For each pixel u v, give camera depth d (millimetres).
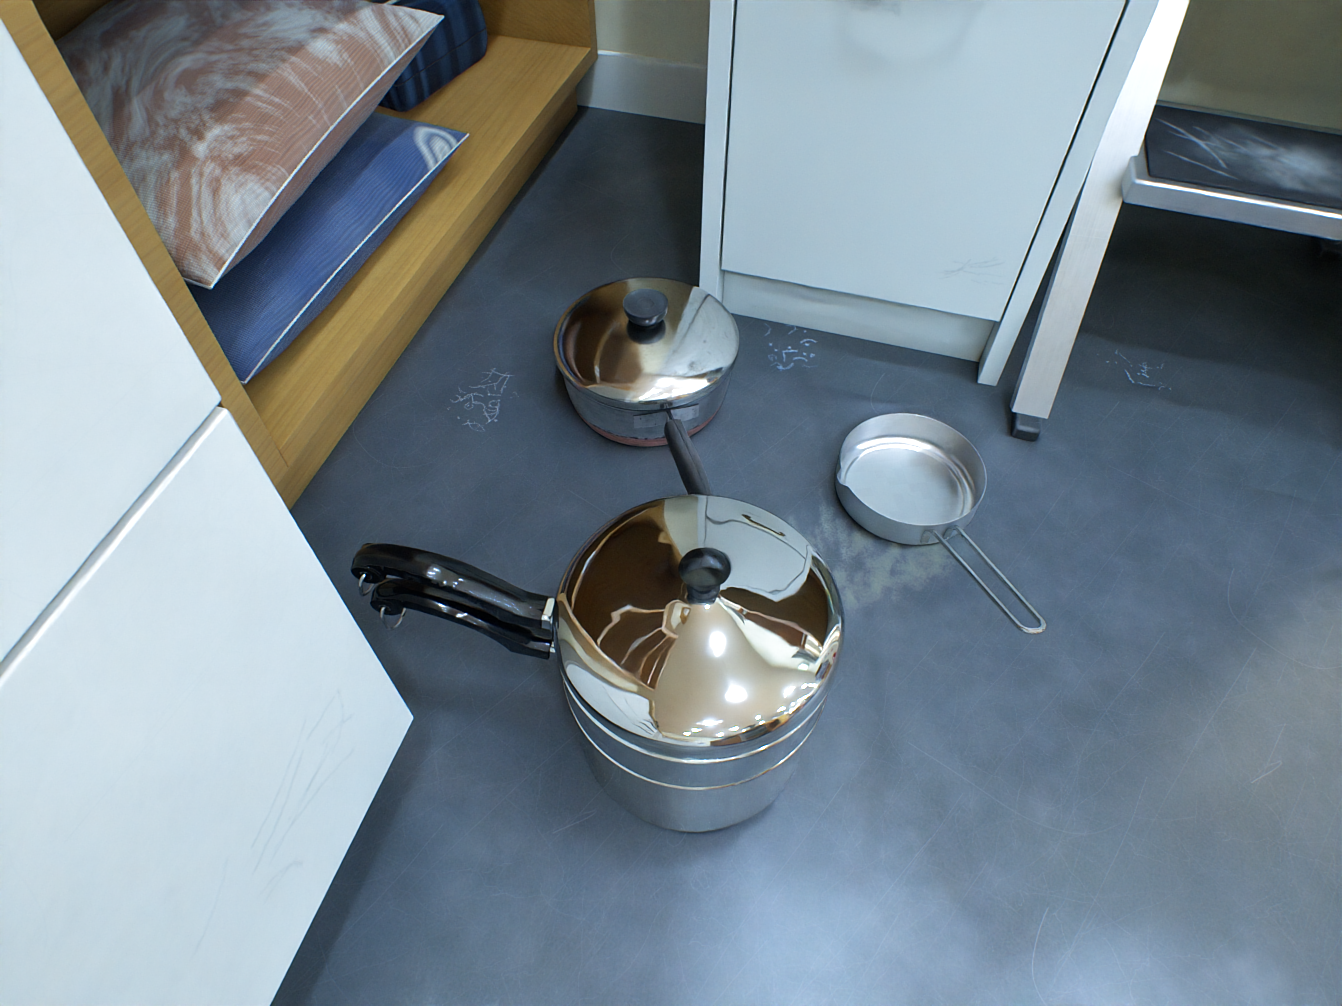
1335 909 519
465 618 512
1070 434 767
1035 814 556
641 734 422
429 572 479
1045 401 751
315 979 493
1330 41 835
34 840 244
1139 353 835
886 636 638
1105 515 710
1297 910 519
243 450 296
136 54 607
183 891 318
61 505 228
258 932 378
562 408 781
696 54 1036
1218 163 647
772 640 443
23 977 250
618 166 1034
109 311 229
